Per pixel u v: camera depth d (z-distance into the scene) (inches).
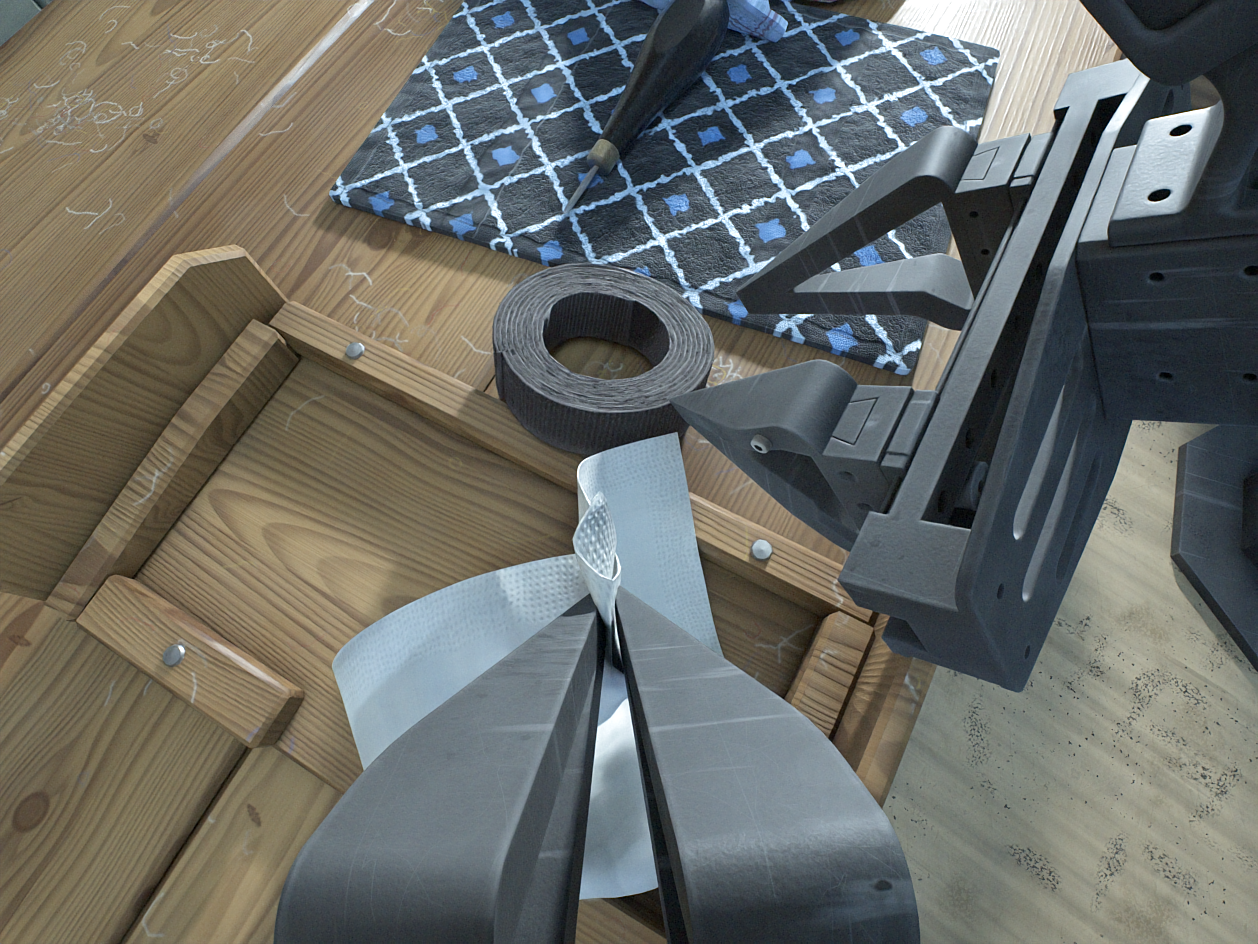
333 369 10.75
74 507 9.15
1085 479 5.15
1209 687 15.78
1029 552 4.44
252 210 12.75
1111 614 16.51
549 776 3.02
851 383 5.50
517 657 3.86
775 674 9.01
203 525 10.16
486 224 12.10
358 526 10.04
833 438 5.35
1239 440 17.57
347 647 7.11
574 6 14.10
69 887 8.75
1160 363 4.57
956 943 14.25
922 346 11.01
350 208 12.63
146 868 8.80
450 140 12.87
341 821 2.47
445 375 10.34
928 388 10.73
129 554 9.61
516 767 2.79
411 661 6.40
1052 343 4.18
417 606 6.50
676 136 12.65
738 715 3.06
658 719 3.10
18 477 8.26
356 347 10.43
